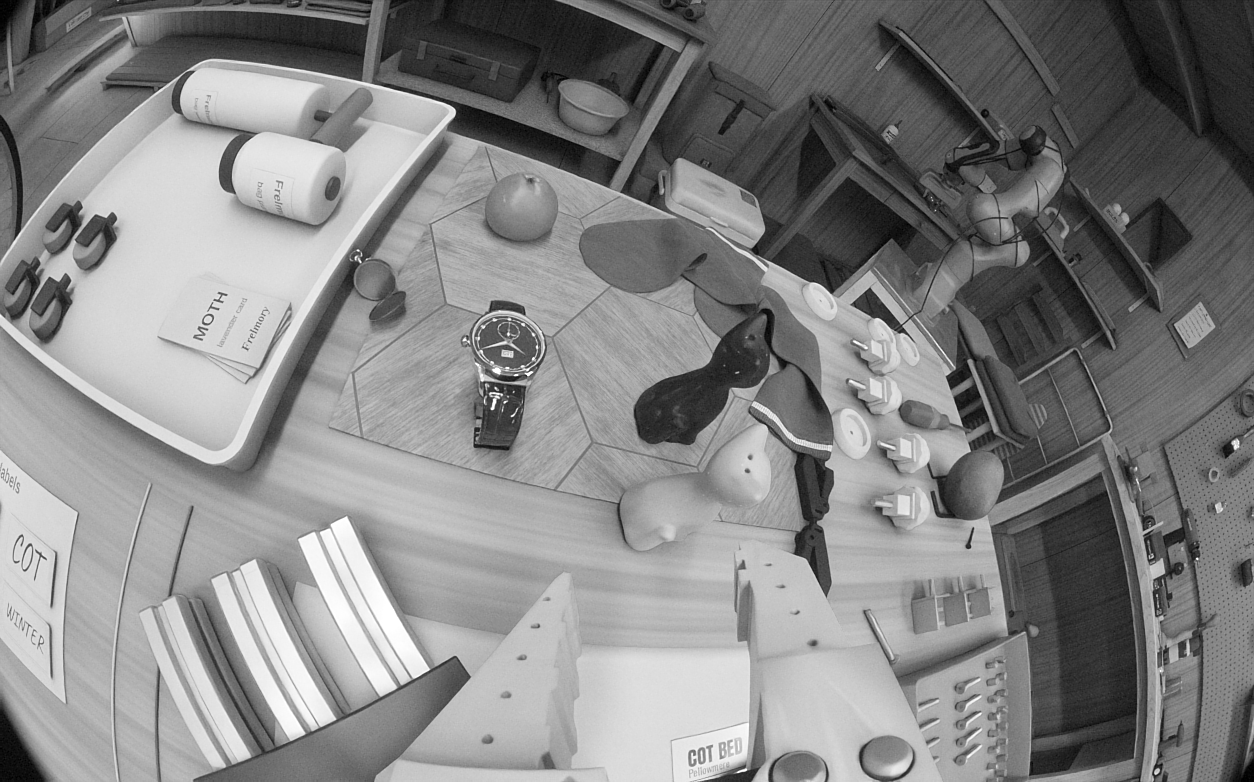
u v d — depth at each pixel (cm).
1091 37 92.3
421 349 25.5
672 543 26.7
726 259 43.2
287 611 13.9
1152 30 56.9
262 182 20.5
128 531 10.9
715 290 41.3
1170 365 95.2
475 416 24.6
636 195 180.3
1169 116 80.7
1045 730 93.4
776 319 43.9
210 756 6.8
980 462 39.1
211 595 12.7
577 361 30.5
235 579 12.5
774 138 186.5
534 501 24.3
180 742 7.1
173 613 9.4
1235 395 56.6
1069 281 156.5
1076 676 94.6
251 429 15.2
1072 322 152.9
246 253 21.8
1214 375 70.1
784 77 160.5
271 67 26.5
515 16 141.6
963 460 41.3
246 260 21.6
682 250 39.3
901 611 32.1
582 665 20.3
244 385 18.5
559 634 7.3
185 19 91.1
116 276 14.9
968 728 27.3
